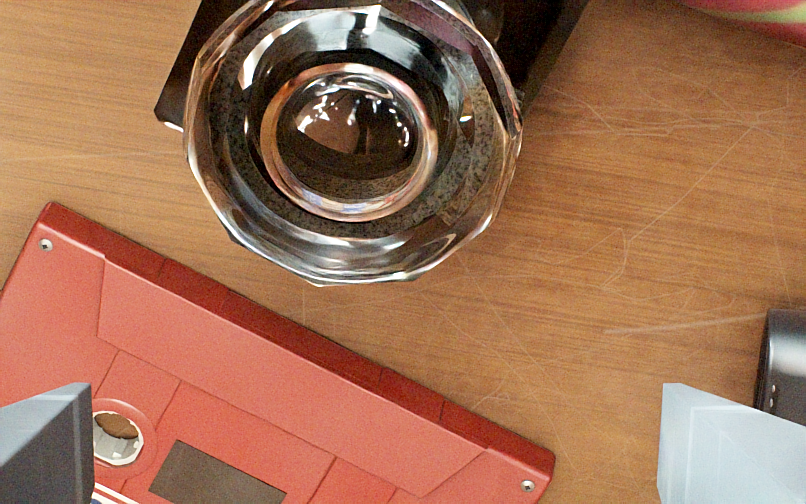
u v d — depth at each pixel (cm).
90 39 36.9
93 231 38.2
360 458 39.0
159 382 38.9
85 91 37.4
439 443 38.6
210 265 38.7
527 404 39.2
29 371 39.2
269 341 38.1
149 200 38.3
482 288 38.2
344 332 39.0
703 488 18.4
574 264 37.7
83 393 19.3
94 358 38.9
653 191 36.9
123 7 36.6
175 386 38.9
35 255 38.0
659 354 38.3
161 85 37.2
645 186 36.8
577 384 38.8
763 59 35.5
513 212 37.4
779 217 36.8
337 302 38.7
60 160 38.1
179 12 36.5
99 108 37.5
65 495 18.7
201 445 39.4
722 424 18.1
